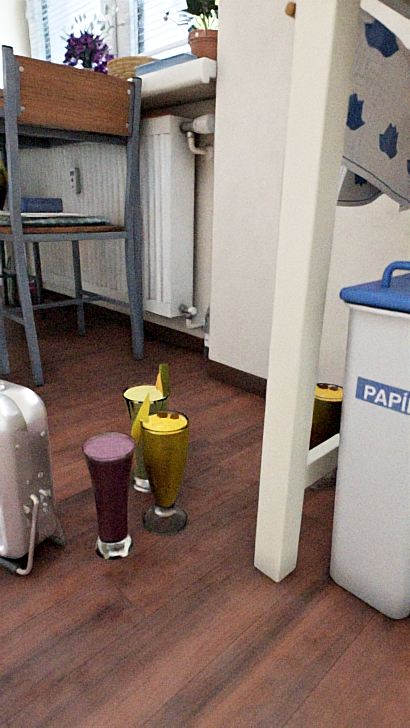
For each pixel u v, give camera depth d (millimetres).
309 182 473
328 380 1094
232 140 1149
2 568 659
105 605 602
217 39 1188
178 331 1683
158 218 1452
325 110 447
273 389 570
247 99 1091
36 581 638
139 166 1405
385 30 494
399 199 648
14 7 2109
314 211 478
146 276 1561
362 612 600
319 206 481
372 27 488
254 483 869
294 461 585
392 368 500
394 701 495
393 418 515
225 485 861
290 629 574
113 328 1903
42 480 639
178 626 575
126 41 1665
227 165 1177
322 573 662
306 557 691
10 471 592
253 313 1221
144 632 566
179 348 1661
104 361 1511
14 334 1790
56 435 1031
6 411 579
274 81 1029
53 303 1488
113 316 1984
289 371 545
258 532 648
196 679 512
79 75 1109
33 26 2092
